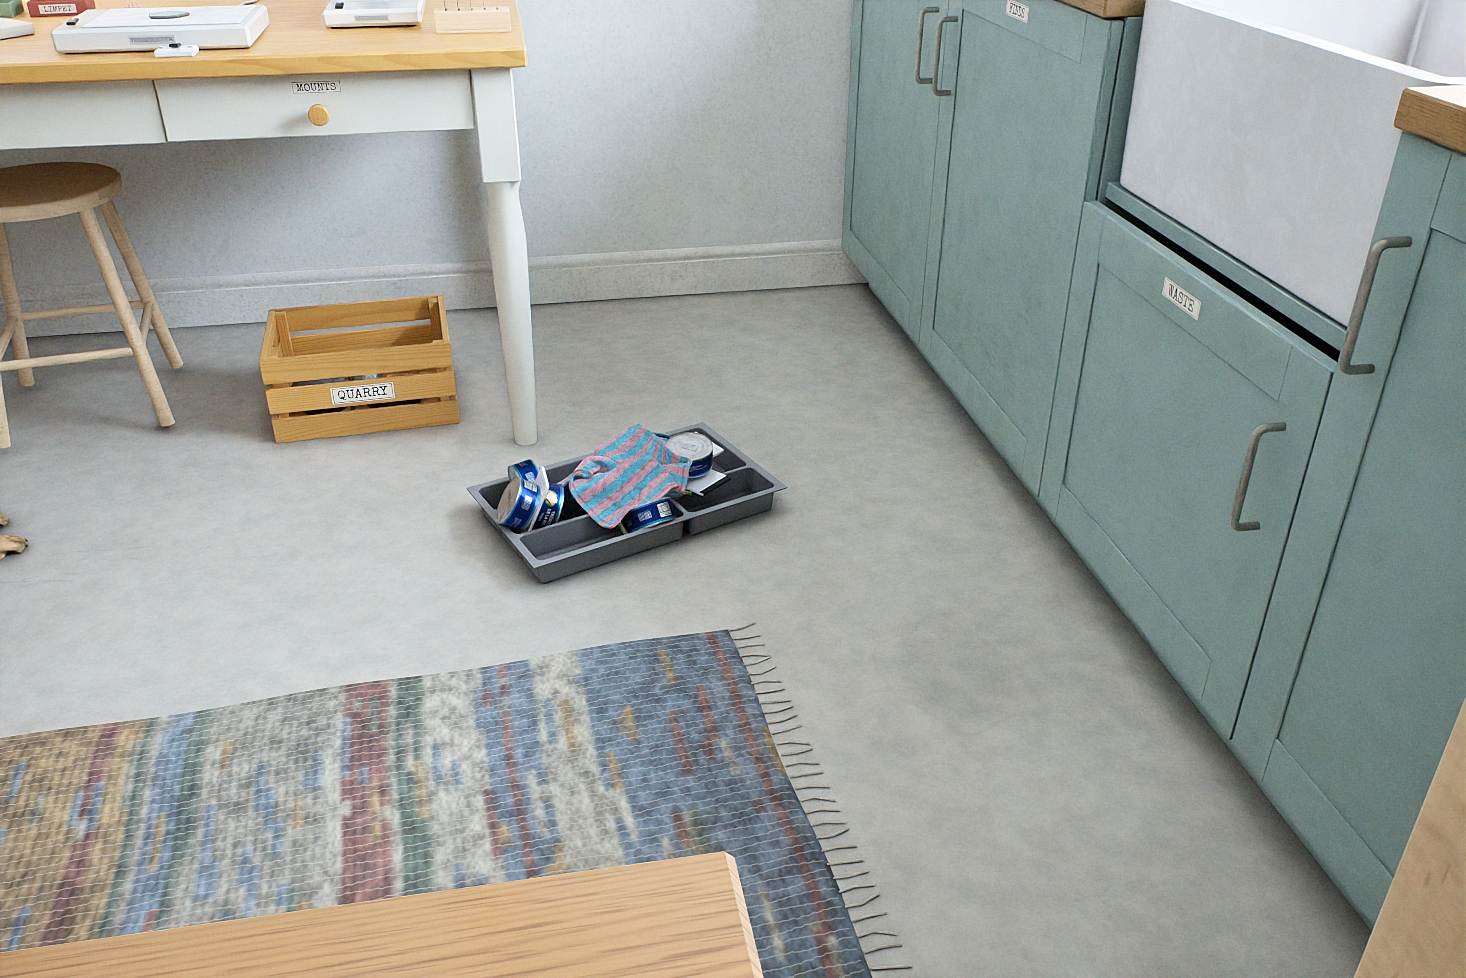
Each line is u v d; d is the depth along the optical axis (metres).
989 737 1.668
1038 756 1.636
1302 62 1.304
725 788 1.575
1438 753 1.157
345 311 2.570
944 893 1.434
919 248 2.502
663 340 2.849
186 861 1.467
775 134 2.951
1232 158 1.449
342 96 2.011
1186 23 1.517
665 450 2.136
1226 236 1.478
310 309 2.549
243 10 2.062
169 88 1.957
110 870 1.454
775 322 2.946
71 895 1.421
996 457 2.360
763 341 2.846
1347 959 1.355
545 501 2.034
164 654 1.822
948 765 1.621
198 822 1.522
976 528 2.135
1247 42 1.397
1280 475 1.357
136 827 1.515
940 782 1.593
